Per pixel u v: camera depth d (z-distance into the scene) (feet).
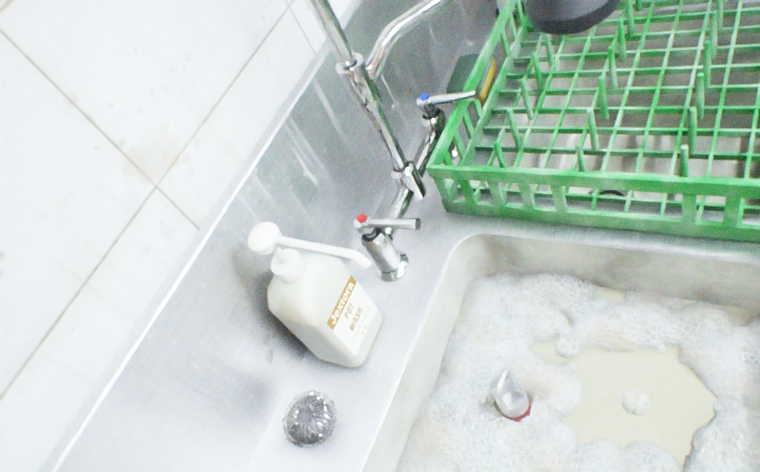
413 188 2.749
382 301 2.667
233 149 2.247
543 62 3.416
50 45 1.628
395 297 2.653
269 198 2.337
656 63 3.367
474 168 2.478
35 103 1.614
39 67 1.611
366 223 2.468
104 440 1.842
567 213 2.462
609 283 2.592
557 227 2.542
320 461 2.316
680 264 2.296
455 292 2.753
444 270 2.642
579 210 2.438
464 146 3.062
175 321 2.019
